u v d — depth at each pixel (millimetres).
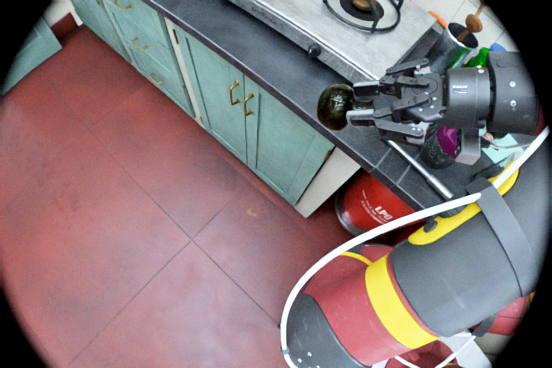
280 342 1150
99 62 1608
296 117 682
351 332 220
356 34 579
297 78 626
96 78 1563
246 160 1277
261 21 688
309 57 597
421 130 280
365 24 592
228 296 1202
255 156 1139
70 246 1216
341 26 585
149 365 1073
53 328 1077
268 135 905
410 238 215
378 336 204
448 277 168
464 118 265
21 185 1296
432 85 298
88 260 1203
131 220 1285
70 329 1087
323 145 688
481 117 254
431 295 175
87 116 1466
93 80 1556
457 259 166
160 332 1126
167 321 1144
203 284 1212
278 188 1251
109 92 1531
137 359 1077
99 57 1623
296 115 675
